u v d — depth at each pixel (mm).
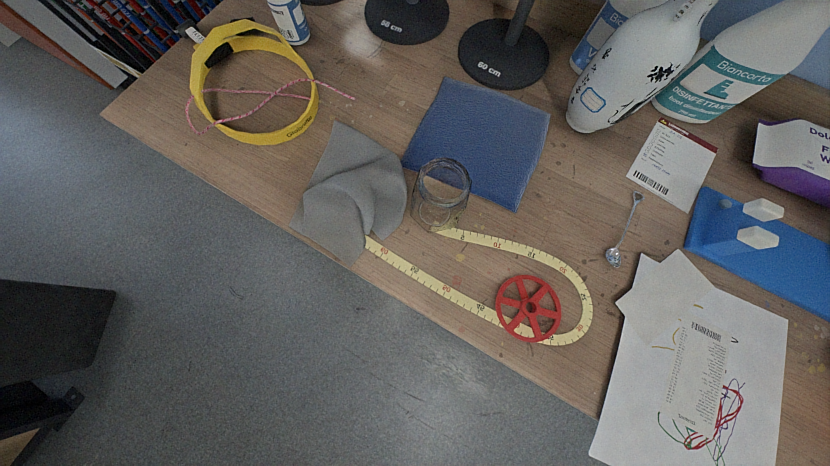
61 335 1042
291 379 1152
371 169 388
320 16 535
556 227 409
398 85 485
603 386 347
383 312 1231
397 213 404
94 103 1567
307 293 1256
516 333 360
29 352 948
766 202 341
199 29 525
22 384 1112
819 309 364
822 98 412
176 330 1208
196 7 700
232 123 462
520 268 391
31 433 1008
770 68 352
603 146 449
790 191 414
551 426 1102
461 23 529
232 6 543
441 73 493
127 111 470
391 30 511
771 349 358
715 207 407
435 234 405
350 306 1239
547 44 514
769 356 355
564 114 468
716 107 421
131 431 1095
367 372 1160
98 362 1169
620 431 332
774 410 337
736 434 330
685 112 445
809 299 368
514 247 398
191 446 1081
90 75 1463
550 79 490
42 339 983
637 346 359
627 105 364
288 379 1152
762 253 387
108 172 1436
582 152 446
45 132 1510
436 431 1098
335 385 1146
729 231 361
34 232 1340
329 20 531
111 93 1588
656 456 324
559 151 446
